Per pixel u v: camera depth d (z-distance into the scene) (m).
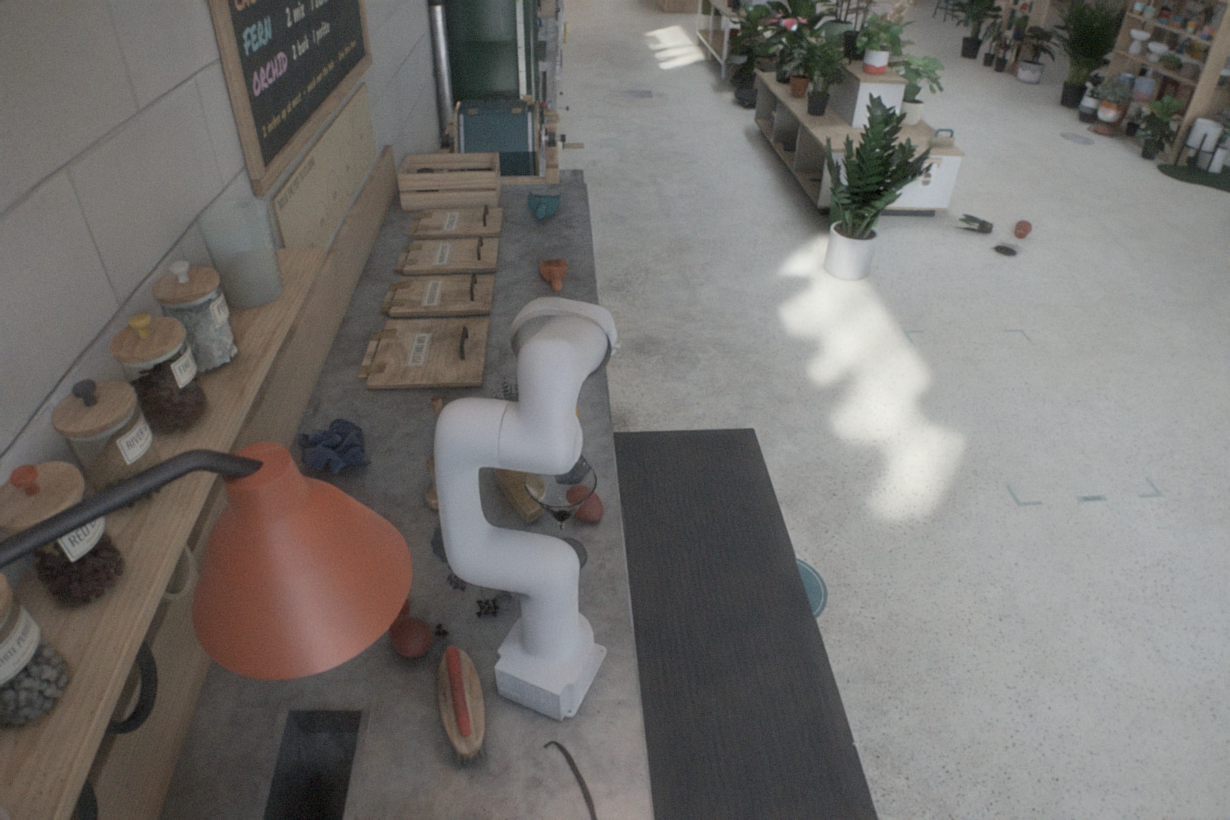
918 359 3.386
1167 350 3.513
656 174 5.118
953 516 2.604
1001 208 4.856
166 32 1.031
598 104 6.437
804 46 4.965
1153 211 4.984
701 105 6.479
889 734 1.954
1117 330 3.648
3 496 0.633
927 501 2.663
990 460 2.843
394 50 2.621
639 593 2.324
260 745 1.000
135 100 0.957
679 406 3.078
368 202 2.171
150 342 0.837
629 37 8.727
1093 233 4.607
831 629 2.228
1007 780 1.839
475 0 3.321
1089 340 3.562
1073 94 6.986
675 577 2.375
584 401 1.639
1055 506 2.645
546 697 1.020
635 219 4.518
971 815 1.769
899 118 3.646
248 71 1.316
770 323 3.602
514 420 0.833
